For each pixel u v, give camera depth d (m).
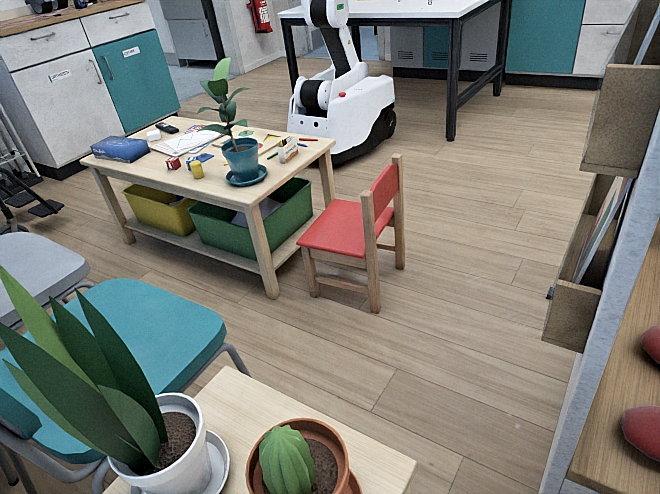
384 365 1.482
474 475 1.169
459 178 2.402
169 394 0.680
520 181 2.304
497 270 1.787
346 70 2.711
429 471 1.190
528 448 1.208
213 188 1.625
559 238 1.901
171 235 2.062
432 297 1.709
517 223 2.020
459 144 2.729
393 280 1.812
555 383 1.355
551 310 0.684
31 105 2.683
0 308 1.202
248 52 4.627
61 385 0.460
